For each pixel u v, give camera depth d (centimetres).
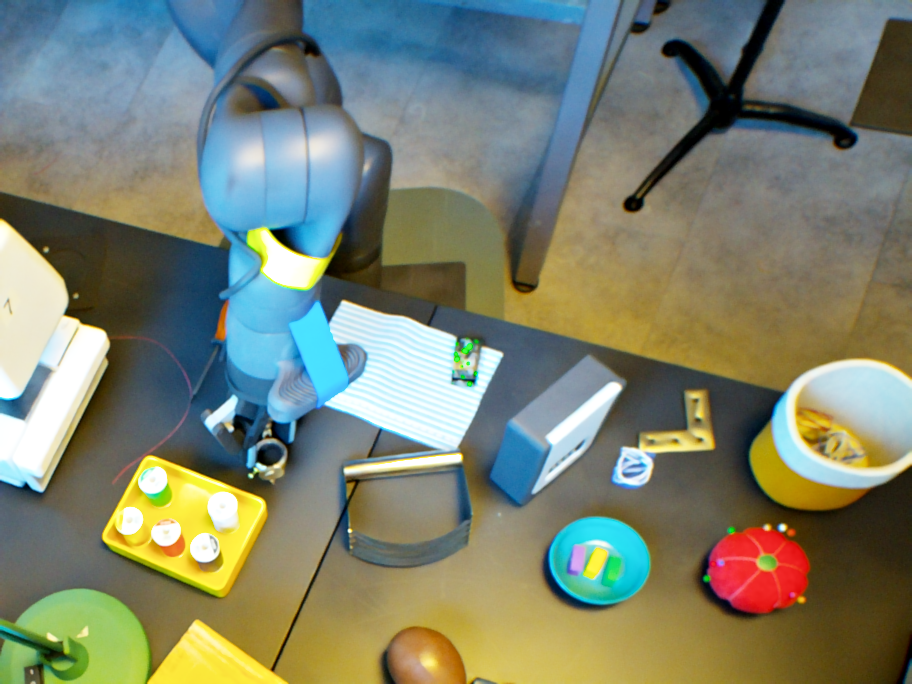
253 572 85.4
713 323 158.6
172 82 203.1
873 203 158.6
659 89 174.9
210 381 92.6
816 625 73.2
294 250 62.1
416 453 83.6
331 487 86.2
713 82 165.0
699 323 159.2
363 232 117.8
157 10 210.8
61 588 89.4
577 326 164.1
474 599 80.0
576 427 71.0
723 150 168.1
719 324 158.3
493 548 81.0
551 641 77.4
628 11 145.4
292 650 82.3
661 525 78.3
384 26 194.5
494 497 82.3
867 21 169.4
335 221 57.9
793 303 156.5
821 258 157.8
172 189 194.1
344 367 69.8
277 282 63.0
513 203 174.6
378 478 85.4
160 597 86.7
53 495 92.7
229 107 56.6
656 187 168.8
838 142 162.3
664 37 178.2
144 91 204.2
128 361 95.6
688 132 163.7
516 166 176.9
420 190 145.2
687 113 172.0
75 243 101.5
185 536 87.7
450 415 85.6
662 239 165.5
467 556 81.3
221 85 58.7
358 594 82.5
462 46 188.4
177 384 93.4
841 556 74.3
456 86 185.7
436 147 182.3
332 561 84.0
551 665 76.9
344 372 69.4
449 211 142.9
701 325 159.0
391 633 80.7
